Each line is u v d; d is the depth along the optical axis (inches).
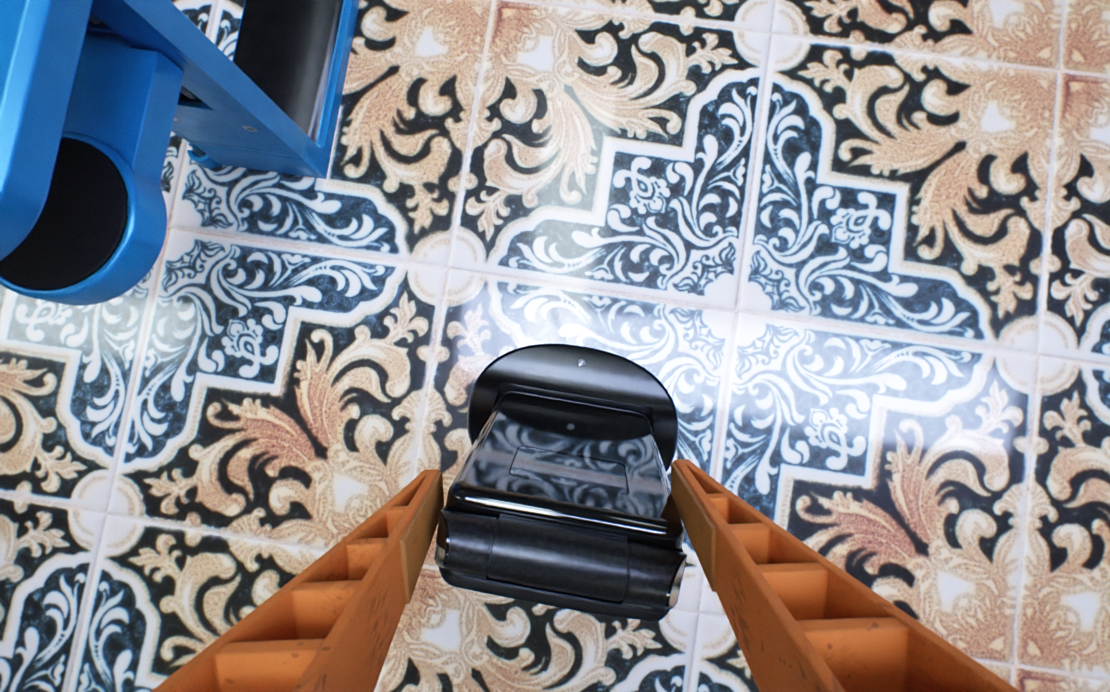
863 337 10.17
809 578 3.86
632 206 10.49
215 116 8.44
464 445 10.16
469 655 9.82
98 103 6.60
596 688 9.73
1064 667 9.58
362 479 10.14
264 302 10.48
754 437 10.05
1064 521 9.80
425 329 10.37
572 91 10.72
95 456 10.30
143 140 6.61
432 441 10.18
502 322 10.35
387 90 10.81
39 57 5.01
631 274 10.37
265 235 10.60
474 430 8.53
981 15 10.67
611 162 10.58
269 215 10.64
